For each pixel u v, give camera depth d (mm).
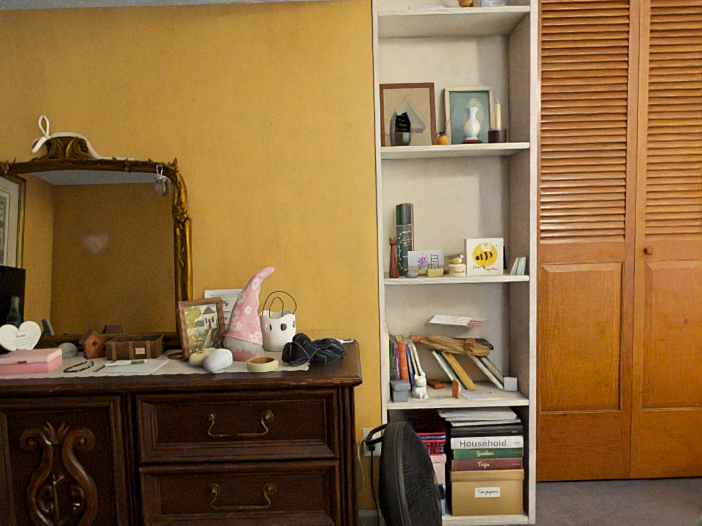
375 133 1972
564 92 2258
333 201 1995
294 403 1604
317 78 1952
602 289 2324
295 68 1949
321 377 1570
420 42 2188
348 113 1965
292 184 1989
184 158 1978
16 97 1955
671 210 2294
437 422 2253
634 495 2304
